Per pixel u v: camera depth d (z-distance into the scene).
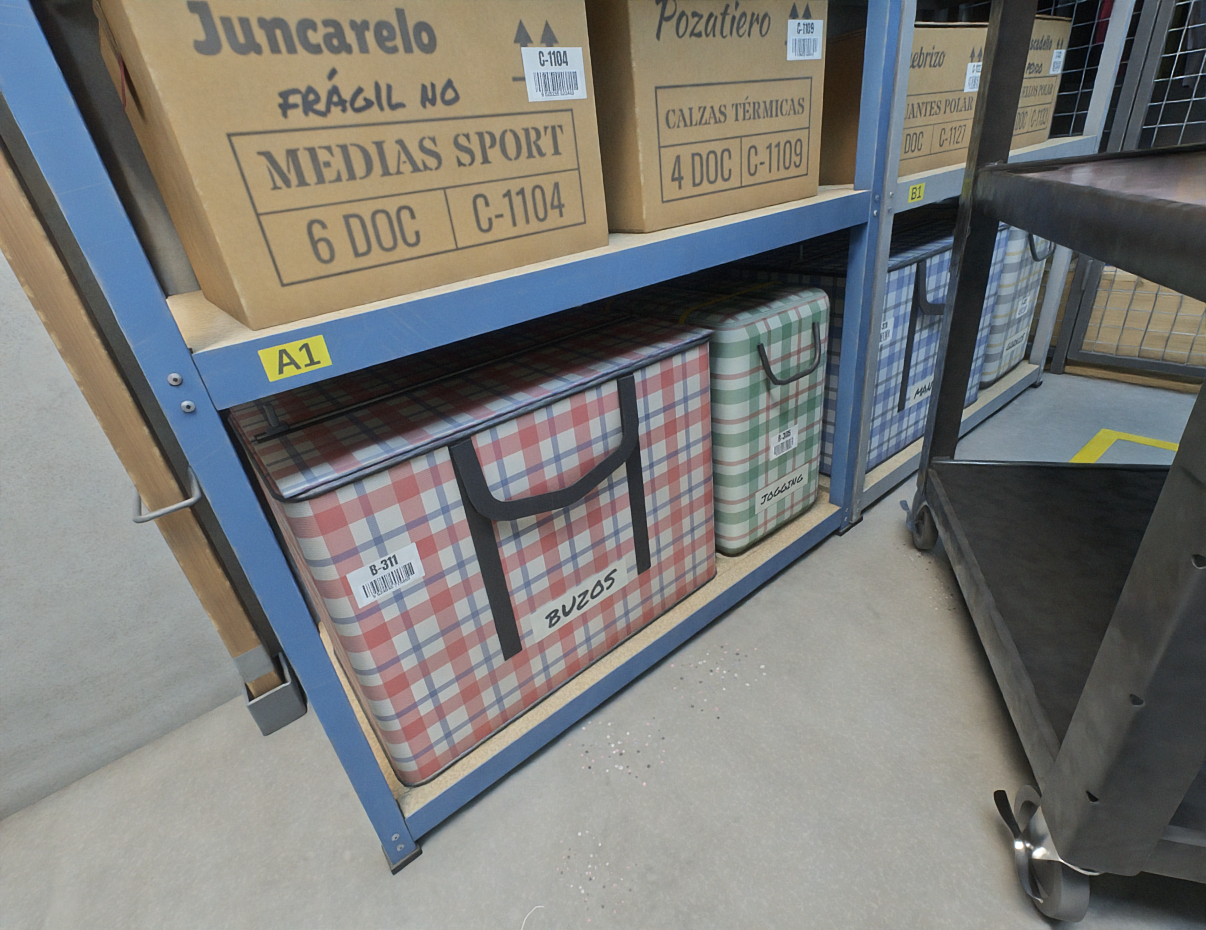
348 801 0.802
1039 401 1.616
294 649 0.545
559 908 0.655
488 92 0.546
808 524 1.123
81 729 0.868
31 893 0.742
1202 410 0.356
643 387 0.769
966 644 0.911
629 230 0.762
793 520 1.141
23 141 0.656
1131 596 0.424
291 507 0.541
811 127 0.852
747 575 1.015
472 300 0.550
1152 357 1.593
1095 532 0.820
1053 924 0.589
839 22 1.400
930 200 1.010
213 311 0.603
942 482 0.976
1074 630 0.674
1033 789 0.608
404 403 0.705
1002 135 0.801
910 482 1.335
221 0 0.409
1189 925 0.575
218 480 0.463
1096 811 0.474
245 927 0.677
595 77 0.713
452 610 0.681
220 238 0.448
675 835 0.710
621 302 1.056
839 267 1.091
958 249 0.847
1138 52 1.387
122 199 0.720
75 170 0.362
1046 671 0.630
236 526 0.482
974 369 1.439
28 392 0.721
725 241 0.733
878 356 1.137
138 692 0.901
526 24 0.550
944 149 1.086
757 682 0.895
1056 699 0.600
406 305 0.513
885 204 0.927
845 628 0.970
